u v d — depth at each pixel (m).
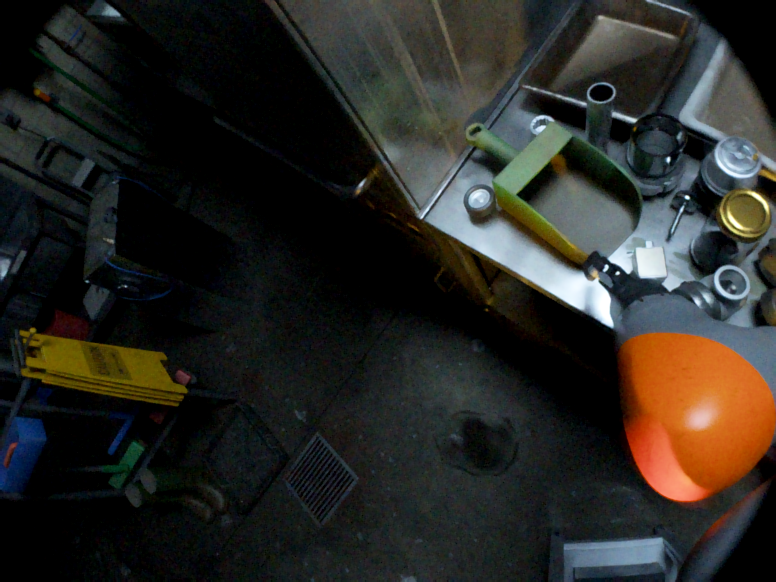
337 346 1.821
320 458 1.693
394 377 1.652
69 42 1.914
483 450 1.416
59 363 1.134
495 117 0.785
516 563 1.253
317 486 1.661
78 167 2.359
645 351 0.307
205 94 1.349
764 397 0.227
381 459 1.573
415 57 0.561
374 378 1.691
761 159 0.446
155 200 1.737
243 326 2.121
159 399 1.462
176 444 2.096
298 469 1.732
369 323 1.782
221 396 1.868
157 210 1.722
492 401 1.453
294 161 0.813
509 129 0.761
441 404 1.533
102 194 1.604
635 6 0.665
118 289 1.540
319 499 1.645
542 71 0.717
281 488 1.731
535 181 0.700
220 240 2.090
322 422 1.739
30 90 1.844
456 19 0.573
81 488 2.393
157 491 1.609
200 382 2.145
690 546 1.037
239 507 1.732
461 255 0.915
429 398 1.561
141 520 2.059
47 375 1.101
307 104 0.603
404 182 0.709
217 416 2.019
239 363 2.056
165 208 1.780
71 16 1.826
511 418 1.407
